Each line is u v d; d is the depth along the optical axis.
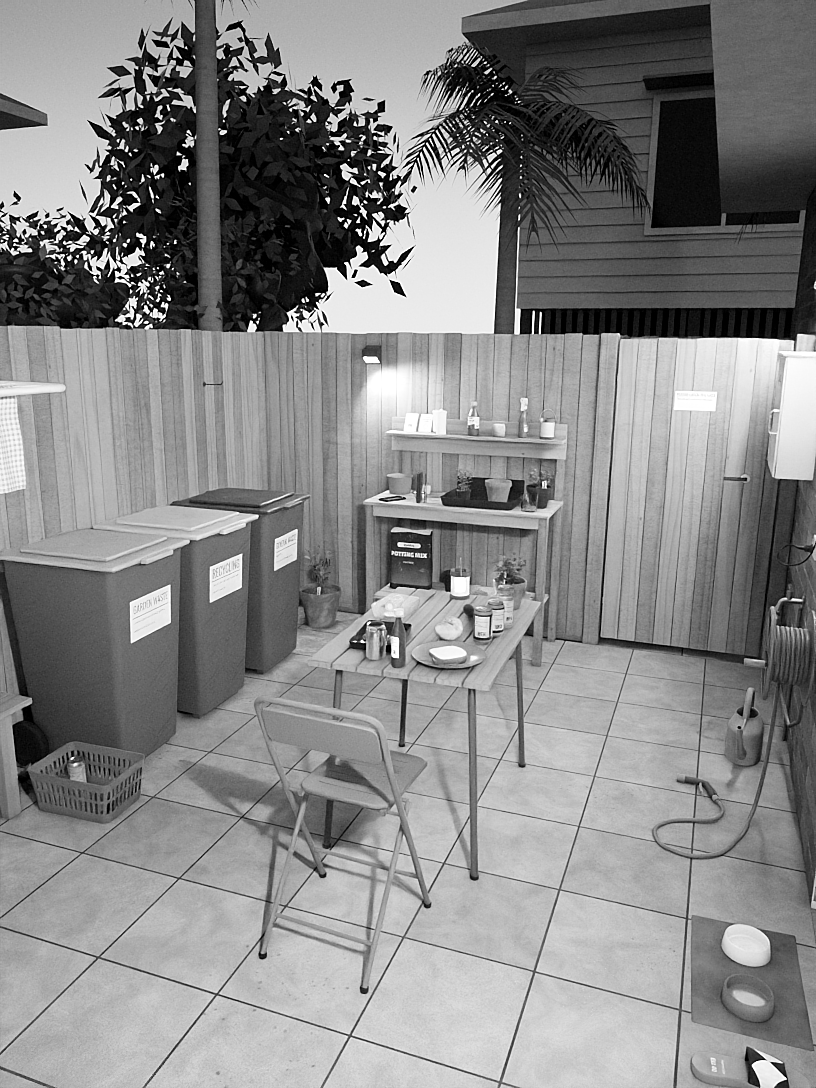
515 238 6.973
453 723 4.004
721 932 2.602
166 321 6.433
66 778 3.252
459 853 2.992
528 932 2.597
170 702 3.711
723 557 4.699
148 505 4.434
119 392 4.140
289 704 2.287
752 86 3.213
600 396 4.726
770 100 3.397
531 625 5.179
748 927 2.567
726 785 3.468
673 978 2.415
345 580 5.561
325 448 5.402
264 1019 2.255
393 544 5.031
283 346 5.350
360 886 2.806
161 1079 2.070
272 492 4.648
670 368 4.581
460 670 2.744
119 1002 2.309
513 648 2.961
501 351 4.879
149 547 3.486
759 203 5.923
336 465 5.401
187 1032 2.212
